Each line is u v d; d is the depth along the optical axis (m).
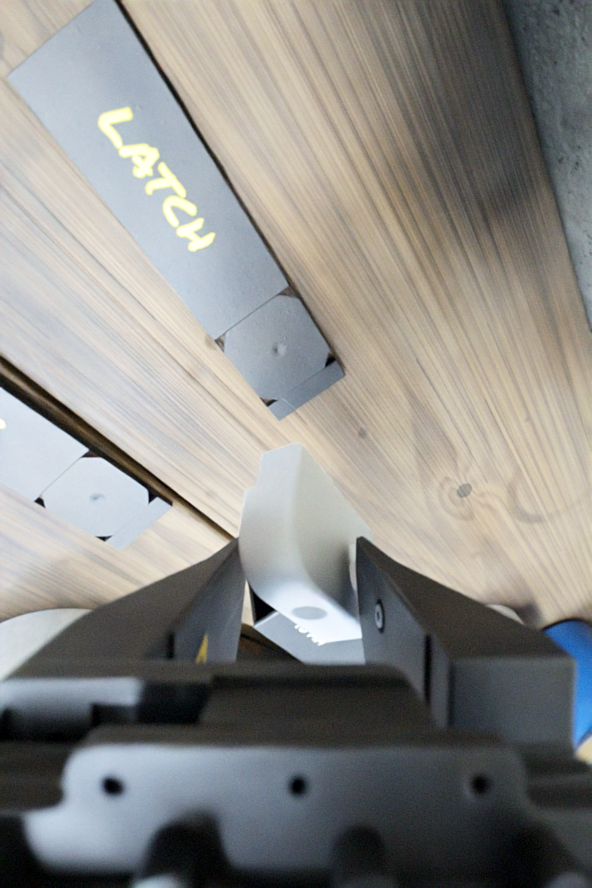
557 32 0.142
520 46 0.157
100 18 0.122
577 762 0.052
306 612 0.129
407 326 0.201
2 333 0.162
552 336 0.224
